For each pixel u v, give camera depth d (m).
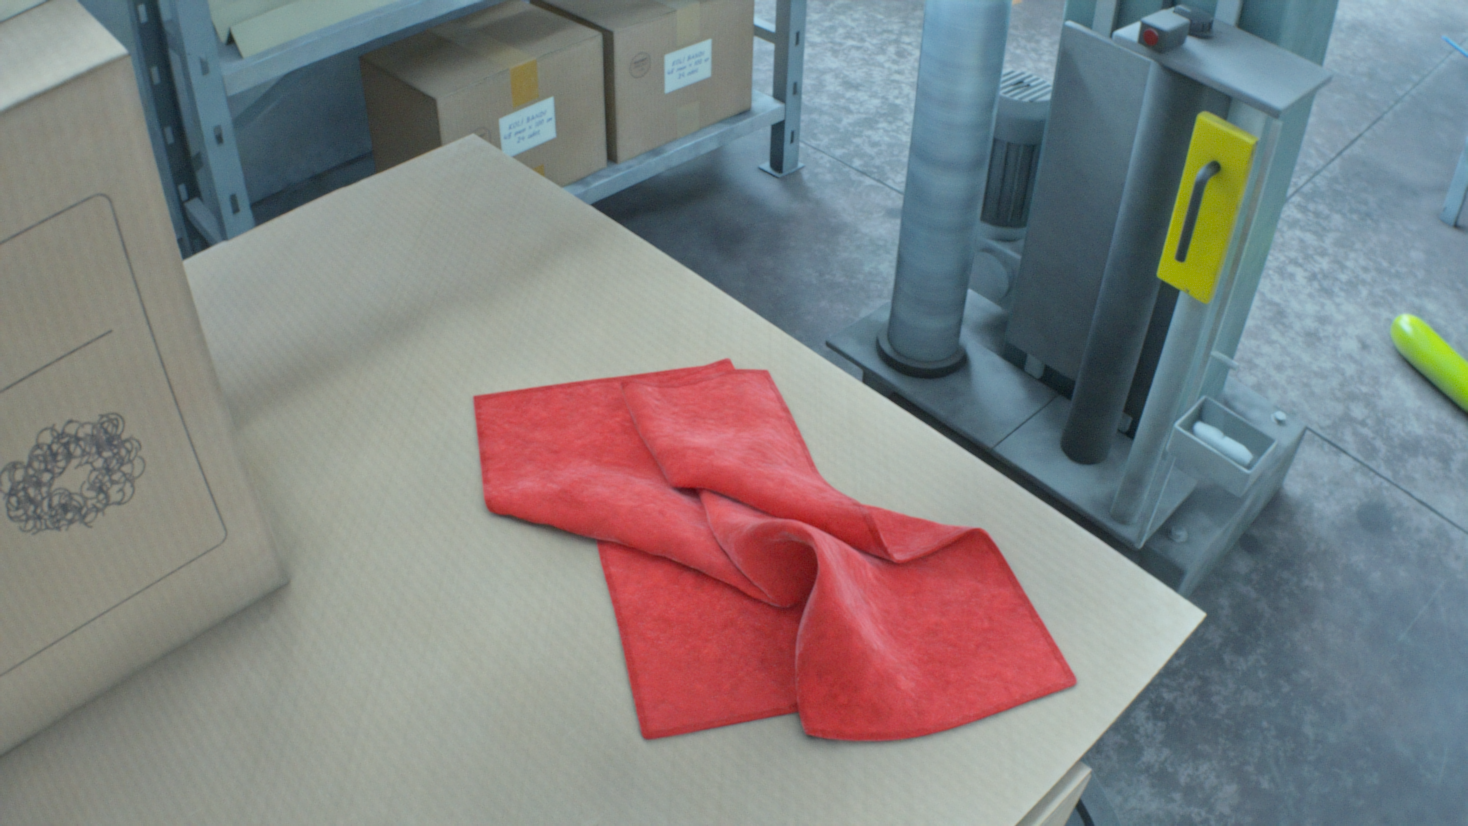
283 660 0.614
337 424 0.762
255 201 1.823
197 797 0.541
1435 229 2.122
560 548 0.689
